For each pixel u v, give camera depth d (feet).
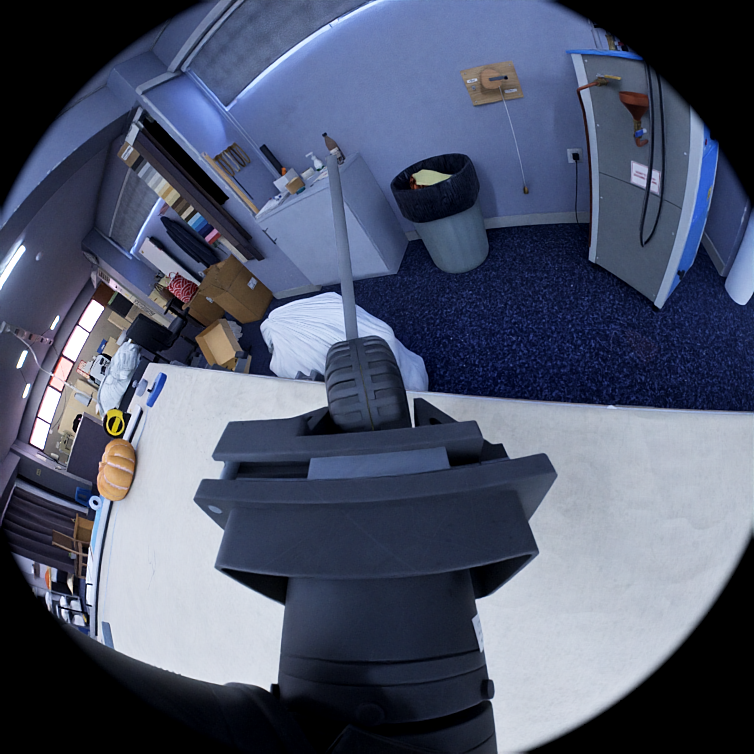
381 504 0.207
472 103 2.926
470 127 3.341
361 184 4.480
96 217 7.008
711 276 2.193
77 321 13.156
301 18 1.778
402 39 2.147
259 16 1.635
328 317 2.573
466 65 2.336
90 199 5.293
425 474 0.219
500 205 4.564
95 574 1.491
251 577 0.215
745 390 1.434
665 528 0.369
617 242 2.695
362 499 0.205
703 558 0.248
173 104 2.736
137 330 6.792
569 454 0.612
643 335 2.705
